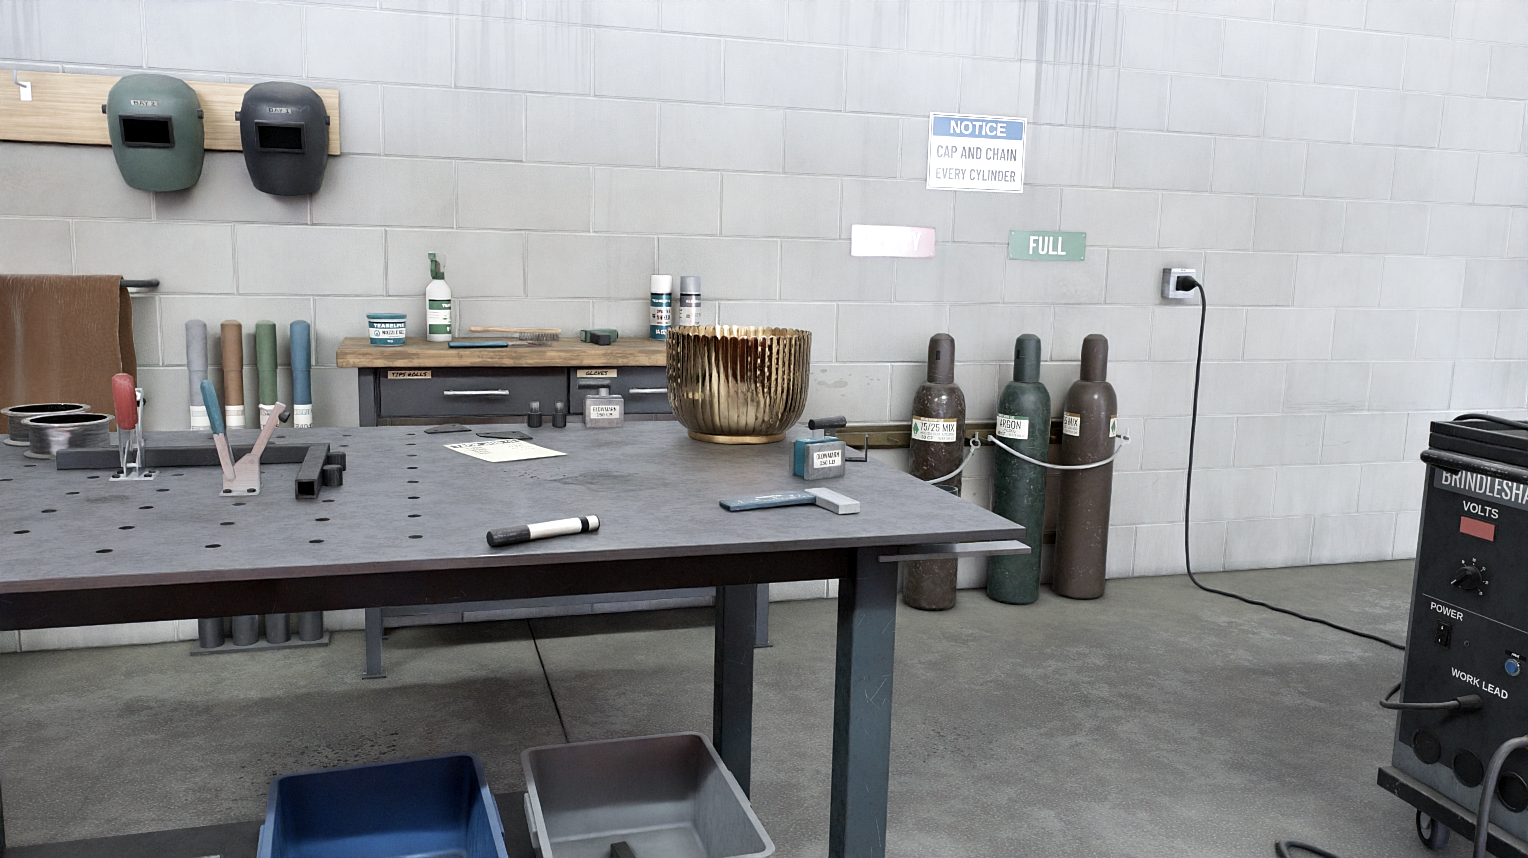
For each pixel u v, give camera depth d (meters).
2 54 3.034
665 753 1.921
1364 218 4.373
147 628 3.355
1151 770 2.695
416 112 3.349
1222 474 4.366
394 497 1.455
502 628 3.579
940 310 3.925
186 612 1.250
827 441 1.653
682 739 1.928
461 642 3.444
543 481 1.576
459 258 3.446
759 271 3.720
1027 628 3.703
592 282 3.571
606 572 1.380
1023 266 3.990
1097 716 3.005
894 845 2.324
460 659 3.303
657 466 1.704
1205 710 3.063
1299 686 3.253
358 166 3.326
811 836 2.352
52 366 3.065
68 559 1.142
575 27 3.441
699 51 3.556
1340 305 4.403
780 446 1.905
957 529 1.358
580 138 3.494
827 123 3.709
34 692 2.991
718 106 3.601
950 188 3.863
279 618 3.353
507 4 3.375
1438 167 4.436
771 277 3.735
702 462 1.745
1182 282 4.090
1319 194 4.297
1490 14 4.395
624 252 3.585
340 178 3.317
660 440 1.935
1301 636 3.690
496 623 3.624
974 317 3.967
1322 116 4.248
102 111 3.008
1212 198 4.167
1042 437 3.863
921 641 3.553
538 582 1.358
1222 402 4.315
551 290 3.539
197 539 1.230
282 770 2.587
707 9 3.543
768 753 2.735
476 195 3.432
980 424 4.029
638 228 3.586
